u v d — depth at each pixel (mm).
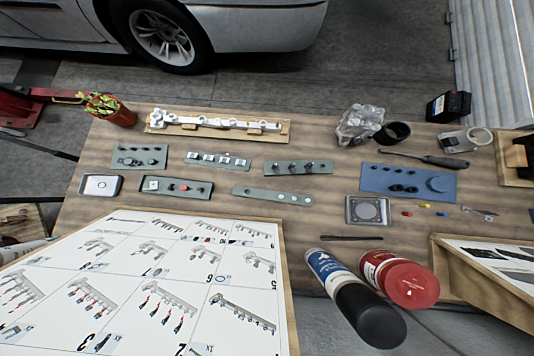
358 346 261
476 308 394
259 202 426
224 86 1494
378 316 189
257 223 394
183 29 1074
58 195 1318
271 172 425
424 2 1657
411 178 430
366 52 1549
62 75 1535
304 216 418
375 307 191
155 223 364
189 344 167
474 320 349
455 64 1500
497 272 295
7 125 1424
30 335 165
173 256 277
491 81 1249
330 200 425
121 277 233
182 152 455
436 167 439
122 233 324
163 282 230
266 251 304
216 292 222
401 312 354
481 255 339
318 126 465
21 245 311
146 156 449
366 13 1638
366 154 448
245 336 177
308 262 367
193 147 457
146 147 454
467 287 342
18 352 152
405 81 1485
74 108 1467
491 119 1215
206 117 461
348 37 1584
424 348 268
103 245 289
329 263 310
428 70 1504
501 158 430
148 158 448
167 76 1521
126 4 950
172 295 213
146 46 1257
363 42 1571
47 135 1419
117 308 194
